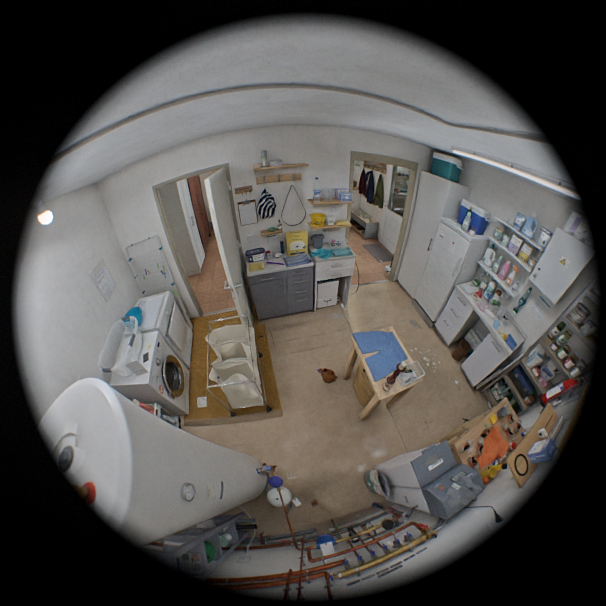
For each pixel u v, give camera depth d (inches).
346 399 82.23
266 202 79.74
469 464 30.68
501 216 58.19
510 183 46.24
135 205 60.51
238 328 79.01
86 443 8.94
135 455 10.71
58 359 27.78
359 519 43.07
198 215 150.17
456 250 75.52
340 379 89.31
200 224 155.68
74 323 37.27
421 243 102.24
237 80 11.53
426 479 30.62
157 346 63.08
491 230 67.07
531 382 46.83
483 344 68.54
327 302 117.82
